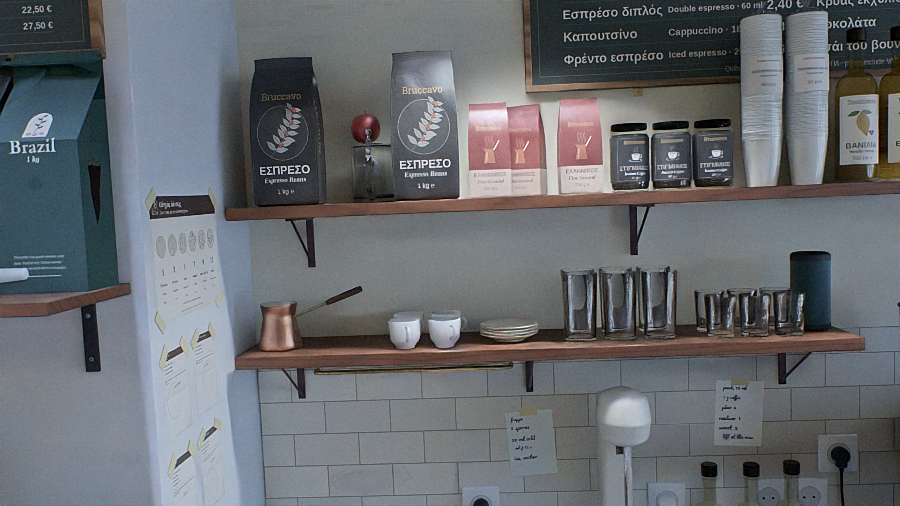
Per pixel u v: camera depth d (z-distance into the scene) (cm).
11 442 123.7
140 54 121.5
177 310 131.9
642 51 165.9
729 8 164.4
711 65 165.5
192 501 135.3
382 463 175.9
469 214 171.5
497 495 174.3
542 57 166.9
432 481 175.7
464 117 169.8
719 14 164.5
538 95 168.7
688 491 173.3
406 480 175.9
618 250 170.7
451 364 173.3
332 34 169.5
